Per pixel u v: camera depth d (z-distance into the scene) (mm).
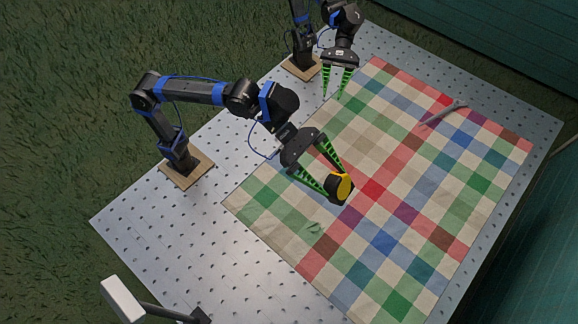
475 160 1212
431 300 983
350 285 1006
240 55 2477
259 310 987
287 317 966
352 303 982
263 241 1075
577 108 2226
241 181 1182
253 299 991
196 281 1018
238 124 1303
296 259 1046
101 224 1110
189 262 1046
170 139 1025
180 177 1182
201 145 1257
